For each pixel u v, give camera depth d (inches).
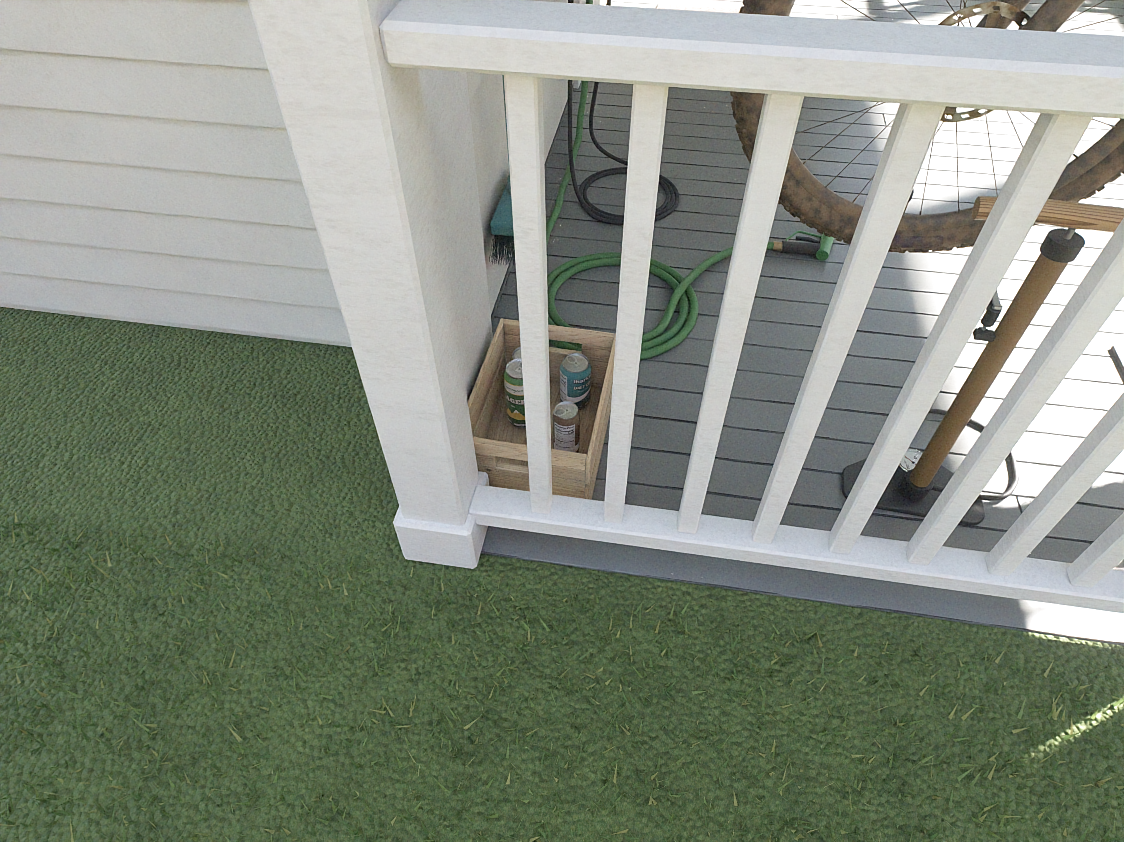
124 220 59.23
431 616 48.77
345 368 64.67
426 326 35.05
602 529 47.35
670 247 76.88
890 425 37.50
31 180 57.57
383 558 51.82
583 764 42.66
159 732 43.83
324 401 61.99
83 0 46.27
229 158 53.05
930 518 42.94
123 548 52.33
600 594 49.97
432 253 34.43
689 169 87.28
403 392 38.69
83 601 49.56
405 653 47.14
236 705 44.90
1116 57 23.31
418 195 31.57
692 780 42.09
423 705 44.92
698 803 41.29
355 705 44.91
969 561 45.73
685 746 43.34
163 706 44.86
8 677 46.06
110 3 46.13
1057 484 38.87
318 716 44.47
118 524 53.69
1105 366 64.83
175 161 53.92
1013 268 74.36
